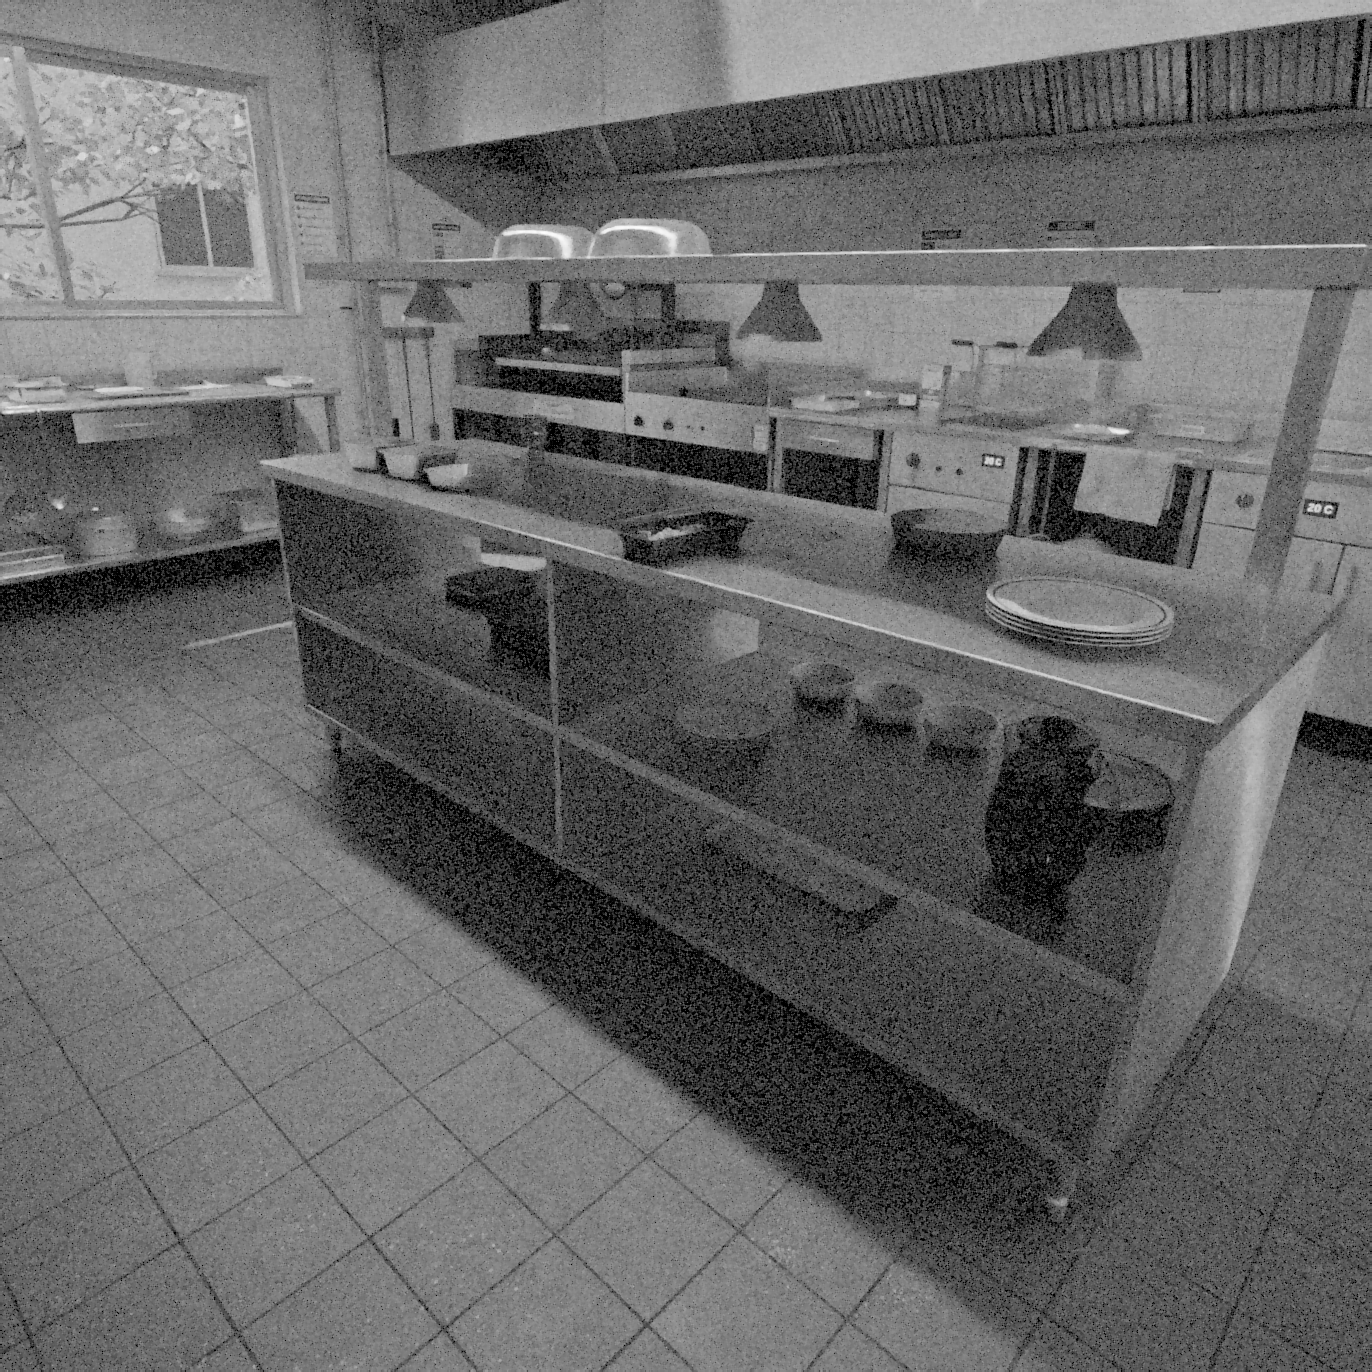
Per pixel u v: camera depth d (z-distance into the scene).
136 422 3.972
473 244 5.571
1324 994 1.987
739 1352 1.290
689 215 5.053
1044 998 1.697
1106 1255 1.431
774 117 4.307
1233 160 3.362
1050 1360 1.286
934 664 1.297
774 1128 1.642
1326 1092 1.737
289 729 3.098
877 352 4.519
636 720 2.008
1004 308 4.055
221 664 3.623
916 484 3.694
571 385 5.865
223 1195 1.498
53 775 2.776
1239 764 1.289
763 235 4.774
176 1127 1.618
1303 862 2.463
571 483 2.345
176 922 2.144
